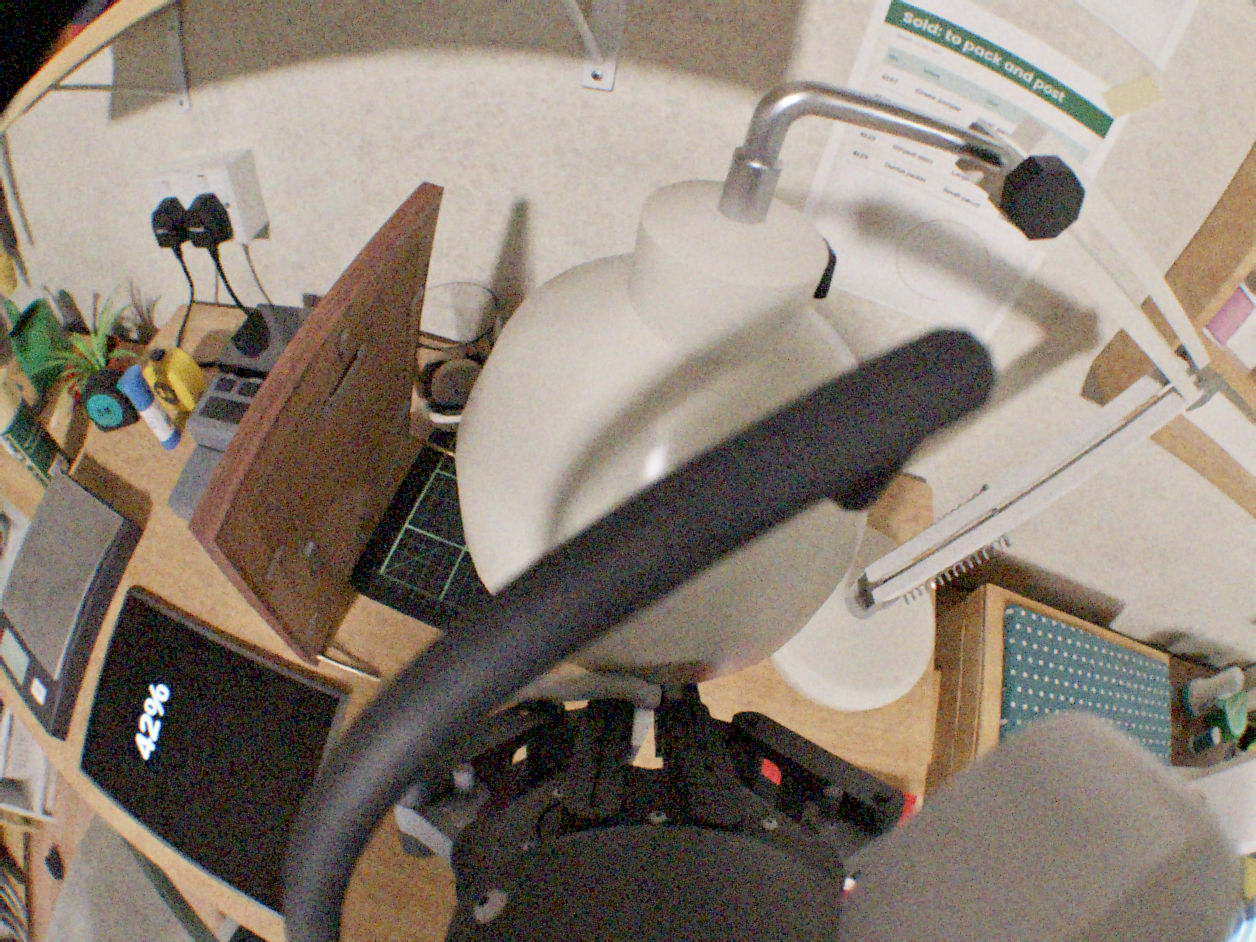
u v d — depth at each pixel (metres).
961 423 0.456
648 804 0.122
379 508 0.399
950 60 0.210
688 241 0.105
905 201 0.303
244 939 0.637
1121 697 0.423
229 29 0.197
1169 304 0.140
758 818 0.120
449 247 0.406
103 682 0.273
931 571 0.332
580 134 0.309
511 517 0.142
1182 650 0.698
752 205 0.103
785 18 0.218
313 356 0.173
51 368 0.448
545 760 0.156
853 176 0.298
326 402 0.205
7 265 0.318
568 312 0.137
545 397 0.132
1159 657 0.469
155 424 0.347
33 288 0.438
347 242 0.407
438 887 0.292
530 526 0.139
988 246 0.309
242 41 0.212
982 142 0.092
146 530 0.344
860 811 0.126
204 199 0.309
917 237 0.322
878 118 0.087
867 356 0.424
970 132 0.091
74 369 0.399
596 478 0.128
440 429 0.436
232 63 0.228
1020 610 0.443
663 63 0.258
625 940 0.056
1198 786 0.390
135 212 0.351
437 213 0.238
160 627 0.308
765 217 0.108
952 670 0.477
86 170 0.271
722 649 0.154
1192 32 0.102
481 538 0.155
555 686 0.156
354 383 0.235
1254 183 0.148
